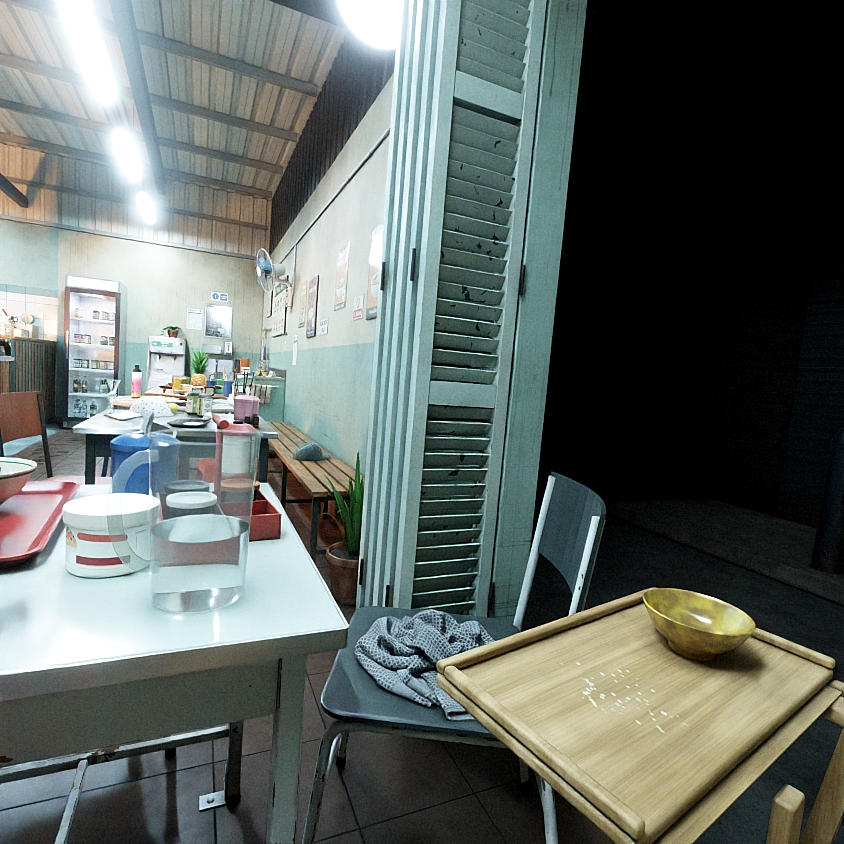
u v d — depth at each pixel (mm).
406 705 873
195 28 3795
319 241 4111
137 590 582
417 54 1424
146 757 1270
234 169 6506
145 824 1089
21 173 6380
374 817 1151
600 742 412
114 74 4539
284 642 511
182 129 5486
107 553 602
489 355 1505
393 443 1523
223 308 7455
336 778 1253
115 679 451
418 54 1418
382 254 1639
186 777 1219
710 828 1195
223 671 530
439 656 965
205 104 4910
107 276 6839
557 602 2390
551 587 2564
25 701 460
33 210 6466
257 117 5095
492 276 1481
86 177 6650
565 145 1516
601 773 378
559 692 475
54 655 446
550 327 1572
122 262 6890
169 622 517
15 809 1099
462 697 461
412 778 1272
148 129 5003
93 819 1090
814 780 1376
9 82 4846
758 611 2474
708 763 398
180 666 472
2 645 455
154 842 1050
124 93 4703
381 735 1415
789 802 416
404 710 859
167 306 7172
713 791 387
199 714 525
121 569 612
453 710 845
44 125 5662
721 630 585
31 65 4409
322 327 3870
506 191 1486
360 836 1101
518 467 1584
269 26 3729
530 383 1566
